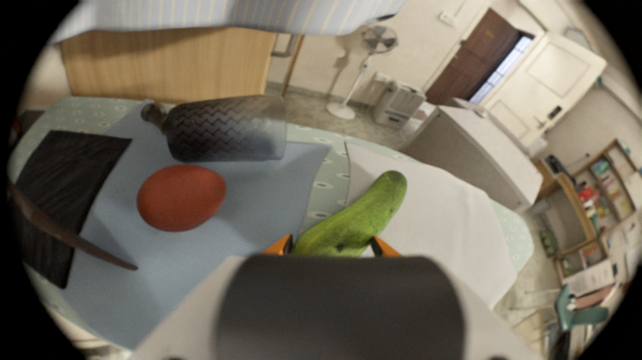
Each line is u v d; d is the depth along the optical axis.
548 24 0.966
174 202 0.118
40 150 0.109
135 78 0.308
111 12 0.074
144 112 0.192
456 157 0.648
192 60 0.305
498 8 1.781
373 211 0.182
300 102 1.920
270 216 0.193
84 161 0.140
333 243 0.148
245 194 0.199
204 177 0.143
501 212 0.328
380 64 1.750
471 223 0.275
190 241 0.151
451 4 1.138
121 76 0.292
